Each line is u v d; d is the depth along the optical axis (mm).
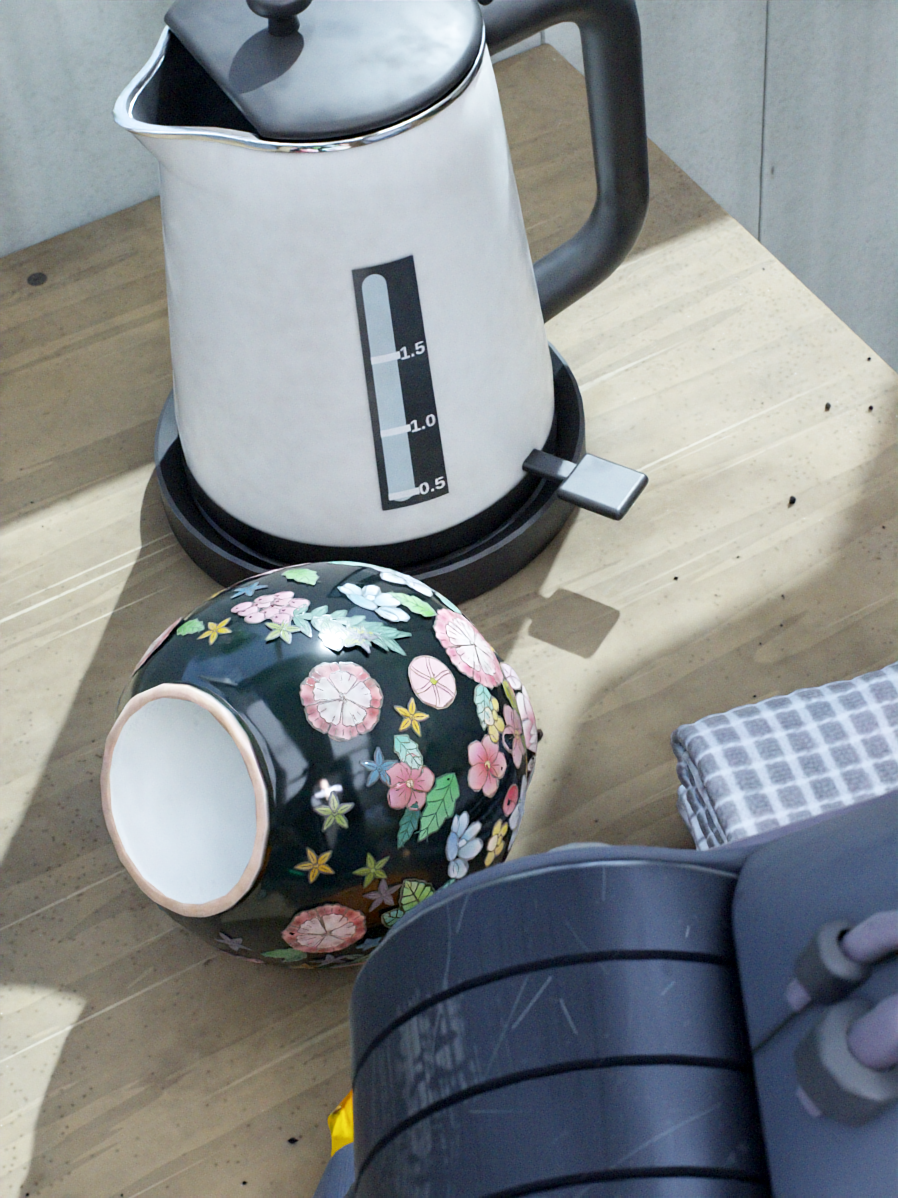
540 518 949
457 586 940
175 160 833
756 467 990
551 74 1183
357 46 827
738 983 294
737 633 929
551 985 291
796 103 1333
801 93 1330
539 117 1160
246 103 818
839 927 271
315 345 865
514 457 936
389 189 827
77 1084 813
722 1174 277
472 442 913
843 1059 259
